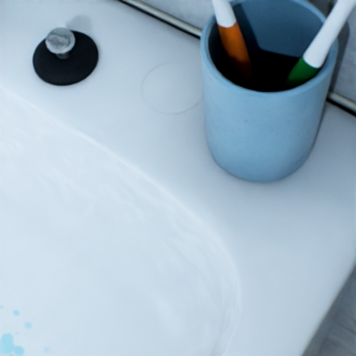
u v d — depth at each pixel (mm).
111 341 538
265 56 434
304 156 431
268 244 422
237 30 383
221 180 447
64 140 503
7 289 574
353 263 414
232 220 432
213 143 433
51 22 529
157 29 514
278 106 363
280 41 419
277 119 374
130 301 550
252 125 383
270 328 397
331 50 367
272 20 406
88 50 502
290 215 430
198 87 485
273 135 389
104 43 513
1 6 543
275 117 373
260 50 429
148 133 470
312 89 360
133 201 499
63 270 574
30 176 591
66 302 561
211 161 455
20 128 539
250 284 412
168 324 529
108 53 508
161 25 516
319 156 448
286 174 436
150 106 481
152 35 512
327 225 424
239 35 386
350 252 414
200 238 451
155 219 492
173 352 515
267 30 414
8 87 505
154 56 502
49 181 575
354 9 397
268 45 425
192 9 493
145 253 541
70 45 486
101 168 496
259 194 439
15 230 597
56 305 561
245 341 395
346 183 436
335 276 408
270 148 402
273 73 446
